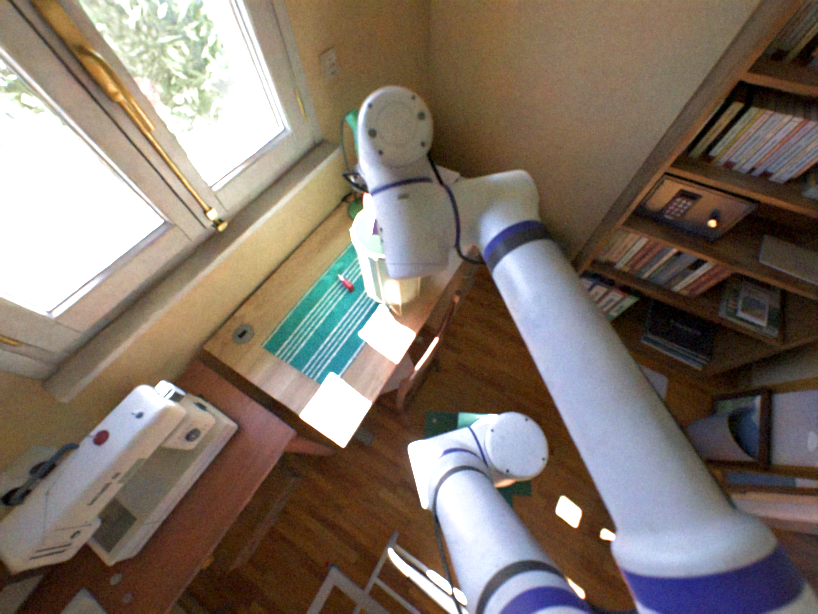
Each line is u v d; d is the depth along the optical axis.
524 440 0.772
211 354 1.162
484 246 0.460
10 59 0.496
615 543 0.305
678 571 0.247
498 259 0.432
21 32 0.488
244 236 0.955
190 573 0.800
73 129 0.598
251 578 1.365
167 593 0.782
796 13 0.751
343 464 1.575
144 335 0.903
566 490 1.503
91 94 0.586
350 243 1.291
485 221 0.456
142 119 0.620
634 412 0.303
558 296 0.370
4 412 0.699
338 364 1.040
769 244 1.222
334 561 1.388
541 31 1.231
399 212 0.443
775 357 1.615
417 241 0.450
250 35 0.790
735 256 1.202
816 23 0.745
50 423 0.791
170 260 0.871
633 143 1.358
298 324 1.114
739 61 0.817
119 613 0.765
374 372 1.027
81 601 0.768
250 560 1.395
